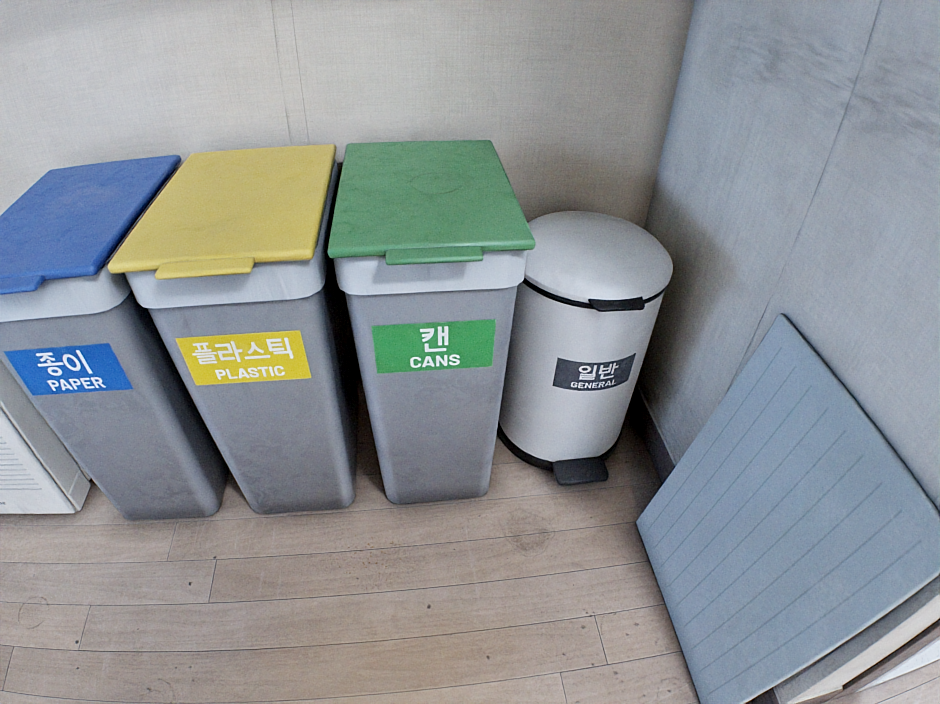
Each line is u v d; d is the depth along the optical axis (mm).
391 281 587
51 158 740
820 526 528
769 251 633
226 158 723
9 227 577
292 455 782
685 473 773
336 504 886
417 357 679
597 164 890
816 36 502
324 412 729
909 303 434
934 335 410
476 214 607
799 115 550
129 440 715
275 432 742
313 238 558
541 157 870
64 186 662
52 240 550
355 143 770
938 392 408
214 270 513
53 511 829
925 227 408
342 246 545
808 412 559
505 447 1016
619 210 956
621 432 1053
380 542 858
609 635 756
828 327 543
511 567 835
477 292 621
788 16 538
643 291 728
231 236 556
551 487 951
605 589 810
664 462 950
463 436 802
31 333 567
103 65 669
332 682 692
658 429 978
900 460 447
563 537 877
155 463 756
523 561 843
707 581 700
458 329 656
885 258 458
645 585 816
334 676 698
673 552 784
